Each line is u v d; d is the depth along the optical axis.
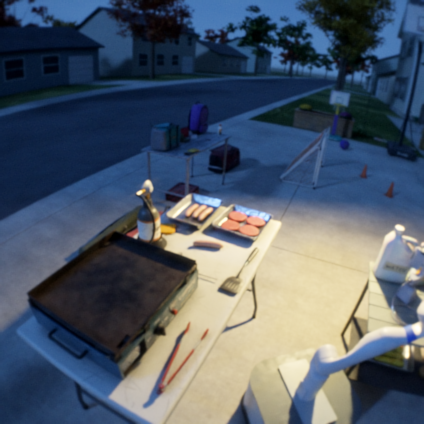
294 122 7.609
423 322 0.821
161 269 0.994
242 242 1.405
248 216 1.627
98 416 1.199
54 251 2.350
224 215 1.575
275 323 1.870
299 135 6.806
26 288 1.917
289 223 3.060
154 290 0.901
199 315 0.989
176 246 1.341
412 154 5.895
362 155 5.807
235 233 1.419
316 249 2.663
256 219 1.566
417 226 3.185
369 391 1.387
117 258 1.024
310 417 1.018
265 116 8.715
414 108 13.858
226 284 1.139
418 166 5.646
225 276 1.181
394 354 1.342
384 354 1.354
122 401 0.676
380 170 5.015
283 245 2.694
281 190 3.805
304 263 2.468
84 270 0.948
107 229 2.488
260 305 2.014
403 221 3.276
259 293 2.122
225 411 1.307
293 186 3.956
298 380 1.186
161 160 4.536
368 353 0.883
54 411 1.168
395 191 4.147
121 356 0.689
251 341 1.731
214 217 1.598
